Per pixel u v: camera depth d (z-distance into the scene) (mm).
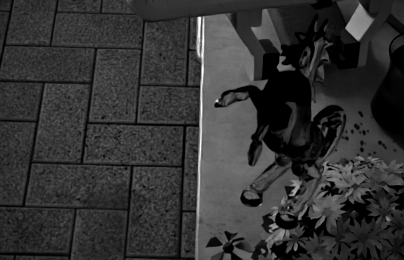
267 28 911
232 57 887
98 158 1839
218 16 919
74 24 2060
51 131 1876
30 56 1999
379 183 571
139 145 1861
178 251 1719
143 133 1880
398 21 911
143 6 411
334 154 819
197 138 1875
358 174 578
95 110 1913
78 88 1947
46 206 1773
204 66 879
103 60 1998
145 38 2039
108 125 1888
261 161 813
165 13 417
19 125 1885
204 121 839
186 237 1734
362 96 860
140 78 1974
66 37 2036
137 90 1952
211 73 874
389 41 904
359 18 474
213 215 778
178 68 1986
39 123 1890
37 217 1752
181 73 1978
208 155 816
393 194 565
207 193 791
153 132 1882
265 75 463
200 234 766
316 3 441
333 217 566
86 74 1972
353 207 581
